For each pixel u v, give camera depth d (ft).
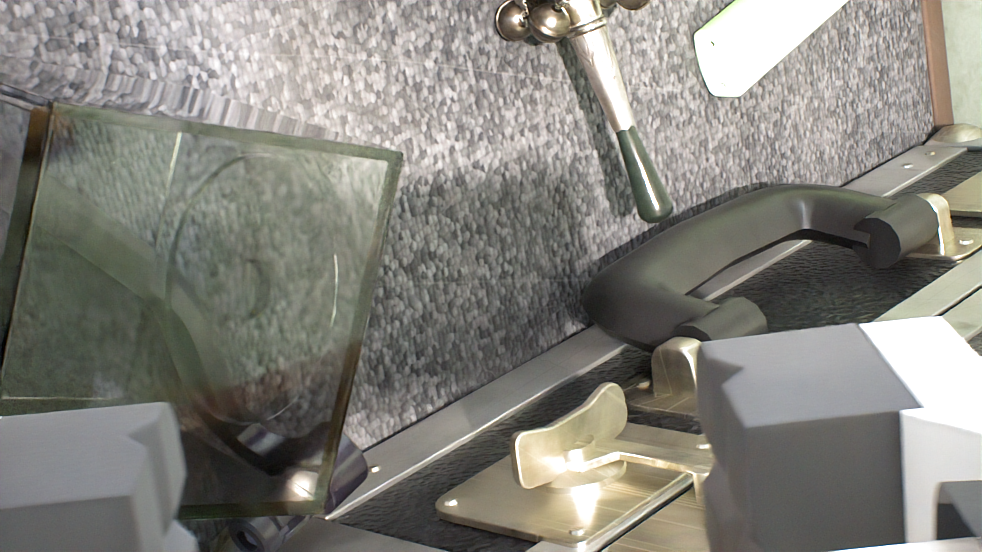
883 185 2.101
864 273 1.839
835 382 0.333
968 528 0.230
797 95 2.059
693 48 1.907
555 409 1.622
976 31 2.300
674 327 1.623
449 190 1.653
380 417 1.614
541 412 1.621
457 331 1.678
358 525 1.456
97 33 1.359
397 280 1.614
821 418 0.317
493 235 1.703
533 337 1.759
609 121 1.684
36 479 0.324
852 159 2.158
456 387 1.684
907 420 0.315
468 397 1.668
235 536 1.386
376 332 1.601
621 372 1.683
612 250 1.837
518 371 1.712
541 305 1.763
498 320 1.719
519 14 1.656
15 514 0.313
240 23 1.457
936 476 0.312
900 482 0.321
